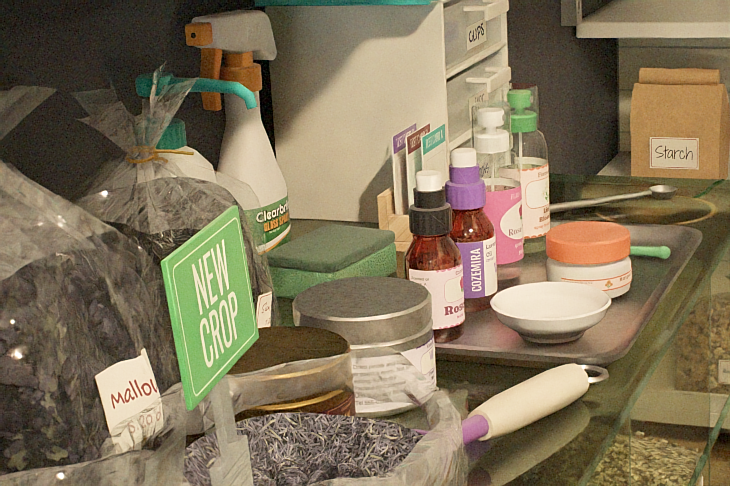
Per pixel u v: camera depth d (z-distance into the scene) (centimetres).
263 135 122.3
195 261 43.5
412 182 127.3
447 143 132.2
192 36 115.7
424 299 94.7
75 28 114.7
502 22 145.9
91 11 116.6
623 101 275.0
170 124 108.6
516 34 217.8
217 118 136.2
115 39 120.0
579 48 250.3
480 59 139.3
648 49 270.9
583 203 136.1
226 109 121.8
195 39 115.7
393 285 97.9
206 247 44.4
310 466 73.4
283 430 76.1
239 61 120.3
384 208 127.1
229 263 46.2
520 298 108.1
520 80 220.7
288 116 137.0
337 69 134.1
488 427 87.4
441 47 130.0
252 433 75.7
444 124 129.9
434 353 96.6
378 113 133.8
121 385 80.2
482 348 100.4
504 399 88.9
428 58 130.7
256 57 123.8
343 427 75.8
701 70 247.4
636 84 252.0
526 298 108.2
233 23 118.1
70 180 115.2
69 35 114.1
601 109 266.1
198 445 73.8
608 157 272.6
